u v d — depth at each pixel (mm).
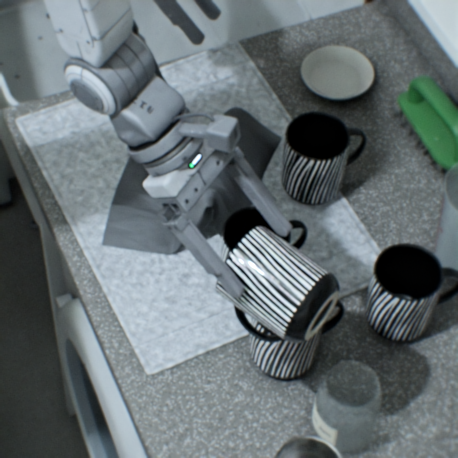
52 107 1741
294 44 1831
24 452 2417
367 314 1524
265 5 2066
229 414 1466
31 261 2684
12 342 2563
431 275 1501
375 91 1779
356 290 1572
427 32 1787
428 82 1677
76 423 2456
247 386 1489
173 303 1552
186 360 1507
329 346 1525
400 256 1506
